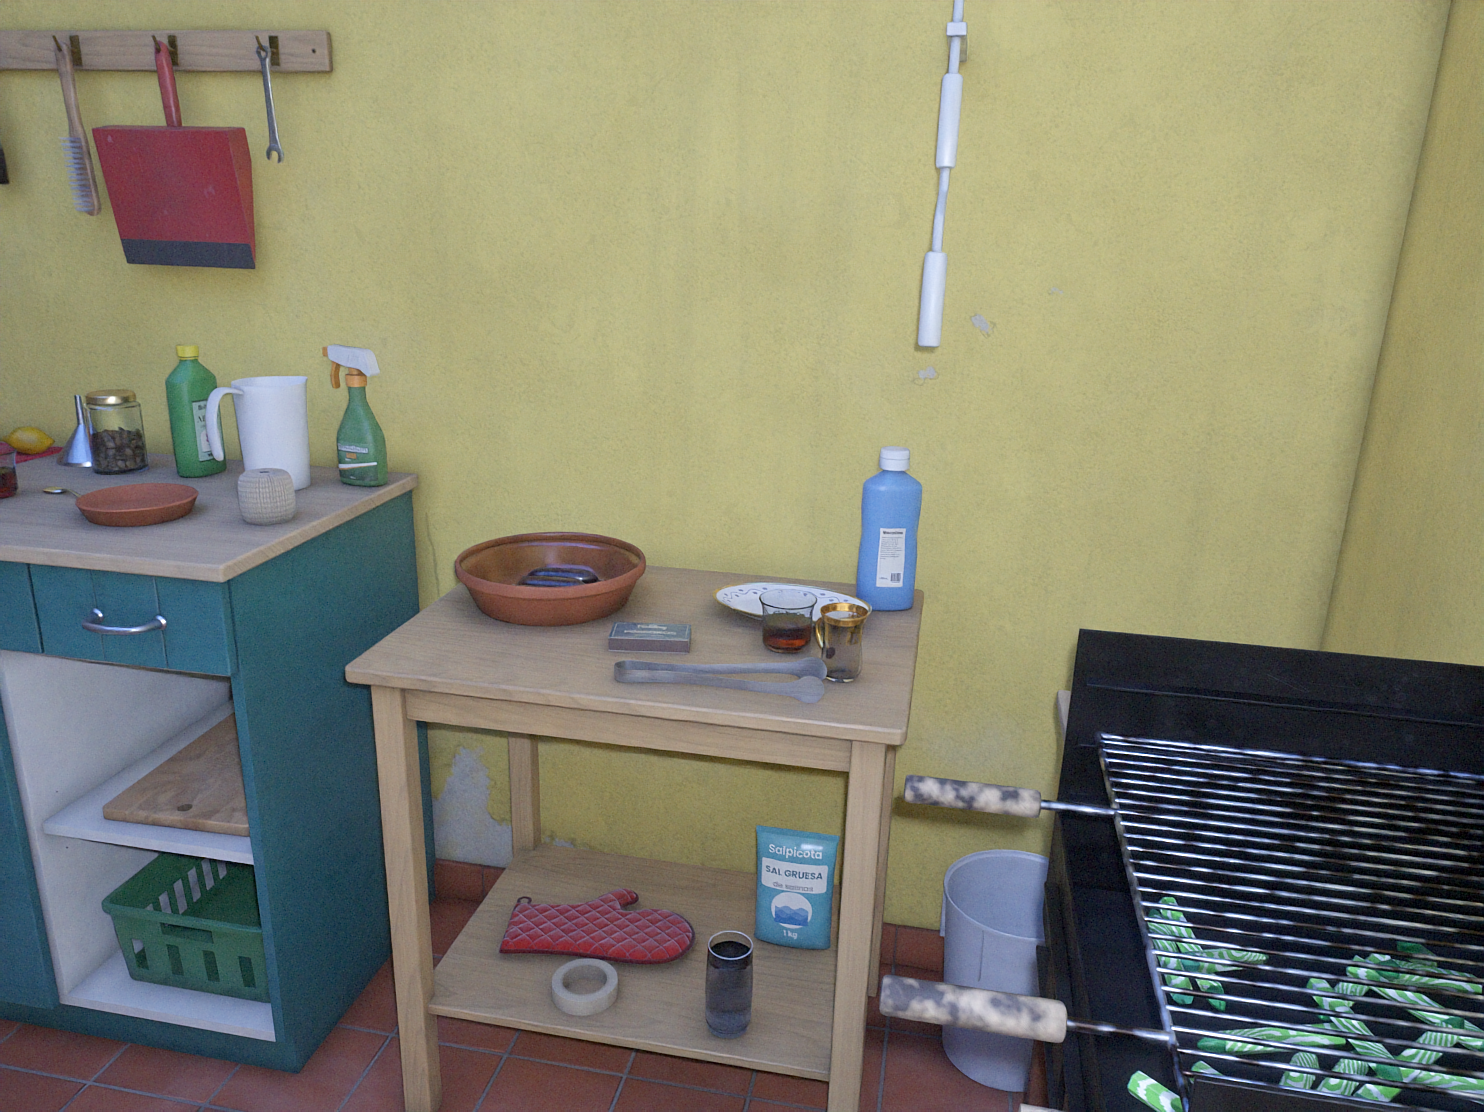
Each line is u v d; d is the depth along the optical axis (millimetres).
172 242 1847
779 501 1819
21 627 1524
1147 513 1708
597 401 1830
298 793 1660
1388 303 1557
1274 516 1672
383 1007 1883
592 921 1756
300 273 1866
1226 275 1587
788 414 1773
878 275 1682
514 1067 1761
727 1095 1718
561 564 1774
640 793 2037
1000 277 1648
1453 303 1354
